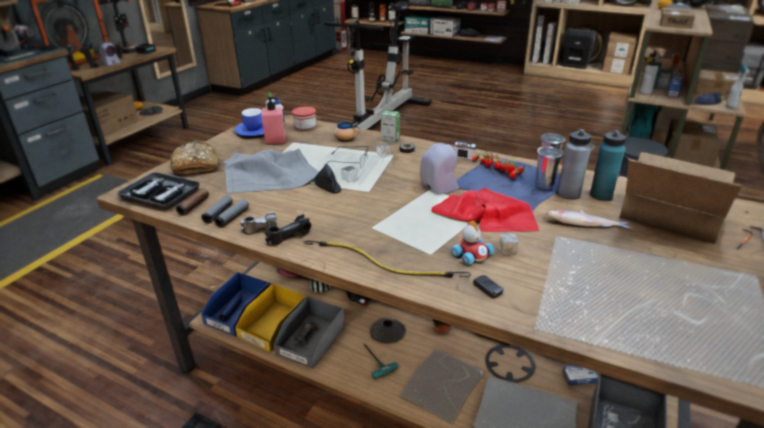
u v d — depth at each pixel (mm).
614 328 1127
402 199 1634
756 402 949
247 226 1461
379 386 1772
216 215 1546
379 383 1783
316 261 1357
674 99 3192
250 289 2197
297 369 1843
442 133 4297
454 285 1264
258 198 1653
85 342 2282
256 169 1797
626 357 1054
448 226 1493
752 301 1192
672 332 1112
